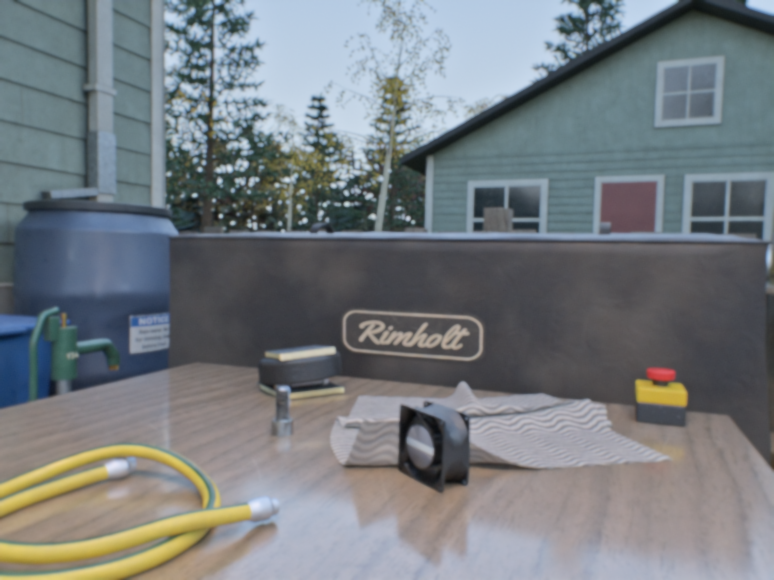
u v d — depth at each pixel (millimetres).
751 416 1043
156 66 2931
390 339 1269
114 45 2706
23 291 2020
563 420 888
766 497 644
